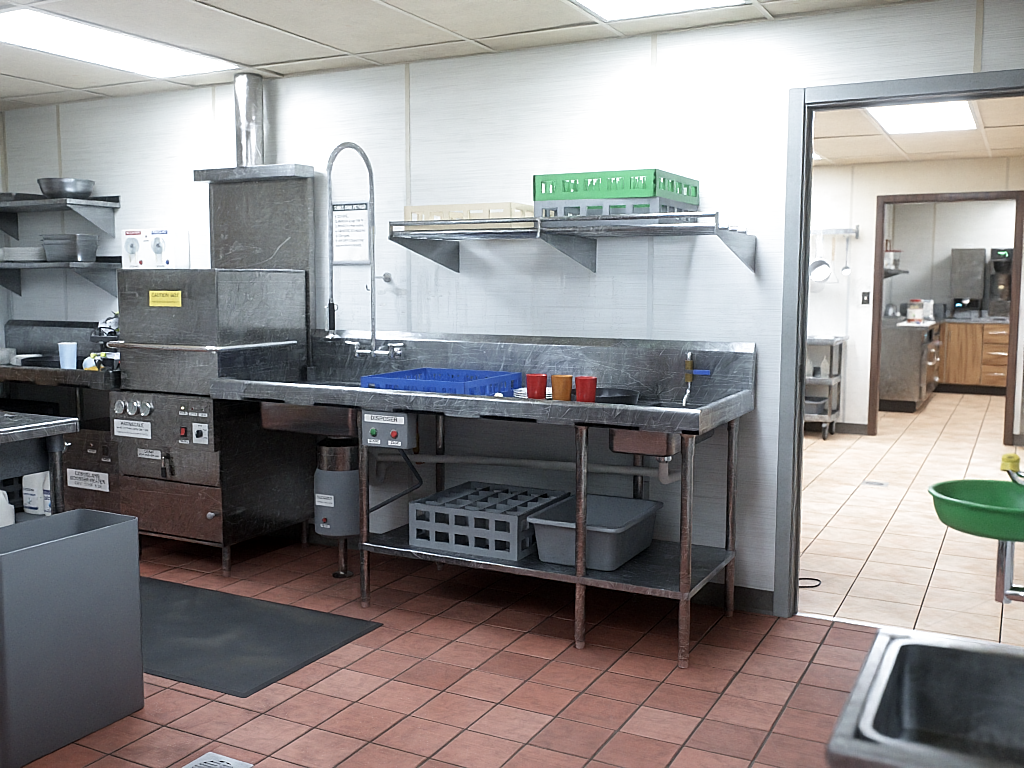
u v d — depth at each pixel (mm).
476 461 4472
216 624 3914
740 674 3449
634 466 4138
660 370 4120
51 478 3243
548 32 4088
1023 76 3462
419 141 4649
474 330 4600
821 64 3787
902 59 3653
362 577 4111
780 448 3971
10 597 2717
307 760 2823
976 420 9759
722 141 3988
